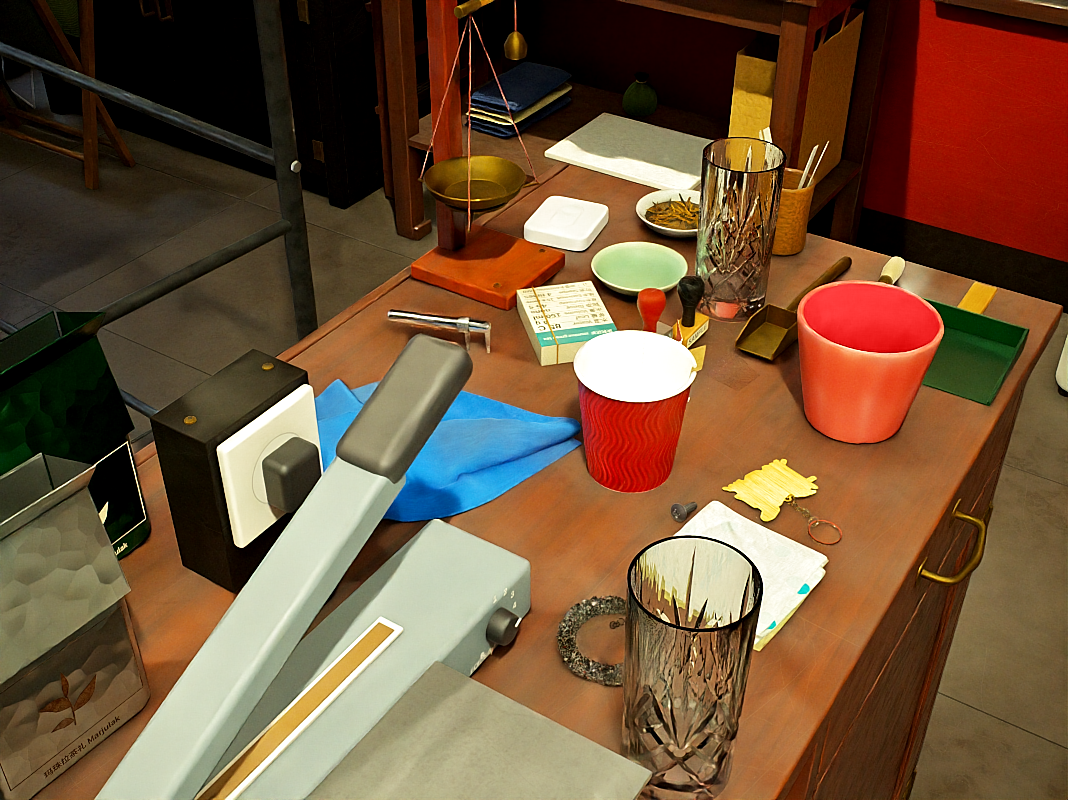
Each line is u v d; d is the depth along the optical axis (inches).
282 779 26.33
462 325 42.08
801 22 86.23
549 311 43.46
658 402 34.57
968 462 38.14
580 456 38.28
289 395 32.48
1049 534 85.61
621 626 32.61
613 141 111.01
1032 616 79.41
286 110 58.65
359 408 39.31
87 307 108.42
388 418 26.56
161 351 103.02
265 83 57.91
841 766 39.00
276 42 56.67
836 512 36.26
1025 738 71.69
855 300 39.57
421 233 118.11
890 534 35.51
